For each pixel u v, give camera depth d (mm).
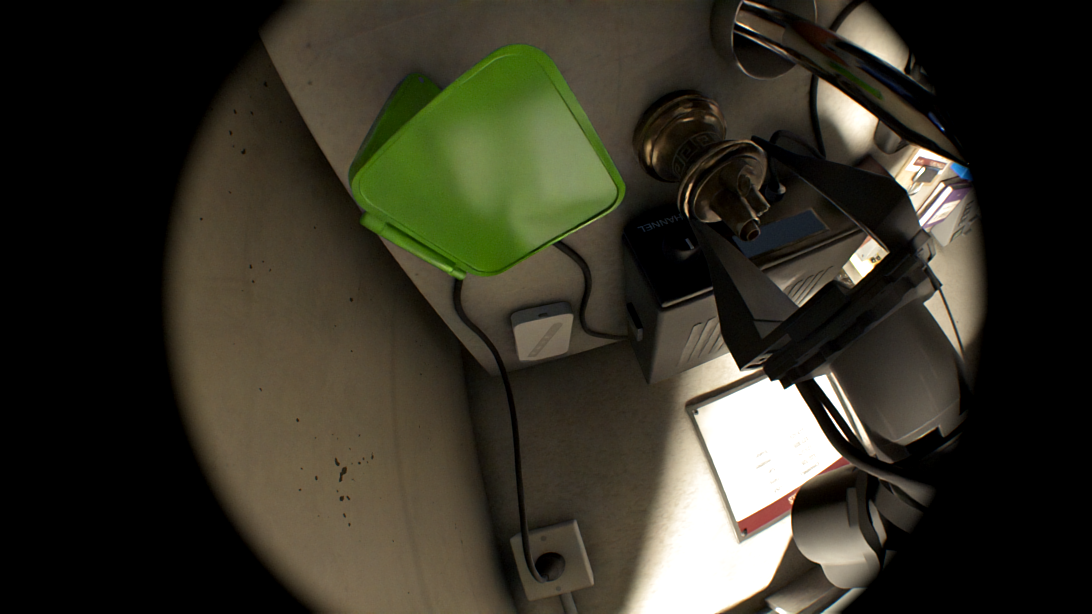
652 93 163
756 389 449
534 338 343
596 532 362
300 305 156
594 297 339
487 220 114
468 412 442
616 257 290
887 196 80
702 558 331
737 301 141
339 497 135
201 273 85
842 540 99
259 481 88
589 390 472
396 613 125
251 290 117
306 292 164
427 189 95
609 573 331
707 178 147
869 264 441
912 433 77
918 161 287
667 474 399
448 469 302
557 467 412
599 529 364
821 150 228
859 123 215
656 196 238
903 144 209
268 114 135
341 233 222
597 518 373
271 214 139
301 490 110
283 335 135
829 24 132
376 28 96
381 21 94
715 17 123
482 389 477
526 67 71
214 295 91
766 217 223
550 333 344
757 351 128
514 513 378
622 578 326
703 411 438
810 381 138
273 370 121
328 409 156
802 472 372
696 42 140
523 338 335
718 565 323
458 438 366
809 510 127
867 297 88
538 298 309
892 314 94
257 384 107
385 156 81
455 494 294
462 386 454
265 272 129
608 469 408
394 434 224
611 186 115
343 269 216
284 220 151
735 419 427
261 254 128
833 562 109
